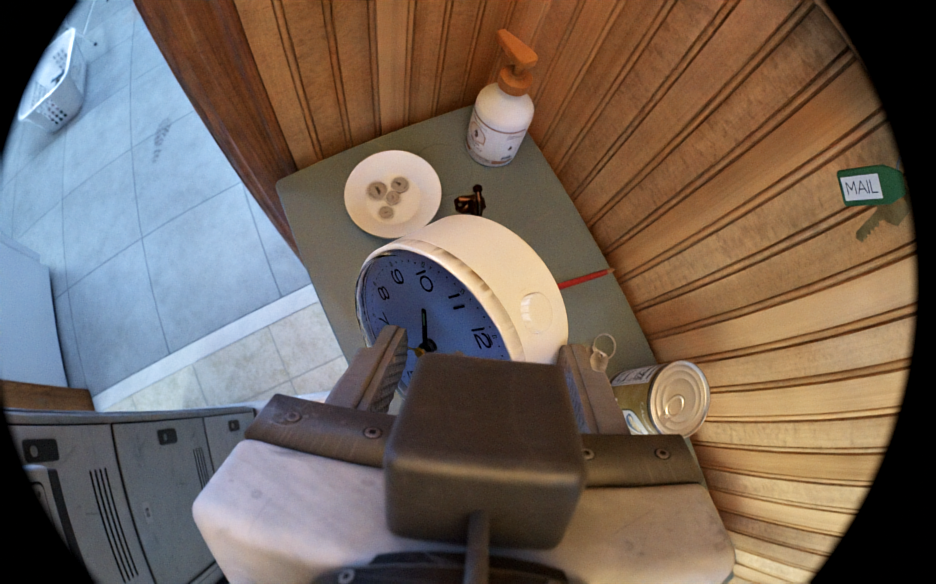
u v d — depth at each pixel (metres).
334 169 0.474
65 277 1.131
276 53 0.311
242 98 0.334
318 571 0.058
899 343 0.151
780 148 0.216
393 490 0.059
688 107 0.284
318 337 1.219
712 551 0.056
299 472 0.076
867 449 0.186
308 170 0.470
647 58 0.296
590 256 0.482
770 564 0.328
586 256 0.482
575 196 0.517
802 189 0.211
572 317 0.461
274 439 0.085
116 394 1.068
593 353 0.441
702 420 0.335
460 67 0.467
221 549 0.061
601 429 0.117
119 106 1.338
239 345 1.181
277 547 0.058
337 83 0.395
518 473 0.056
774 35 0.173
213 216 1.271
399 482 0.058
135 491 0.381
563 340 0.182
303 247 0.447
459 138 0.502
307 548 0.059
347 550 0.059
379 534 0.064
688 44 0.248
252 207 1.294
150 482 0.425
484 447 0.060
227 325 1.188
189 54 0.250
